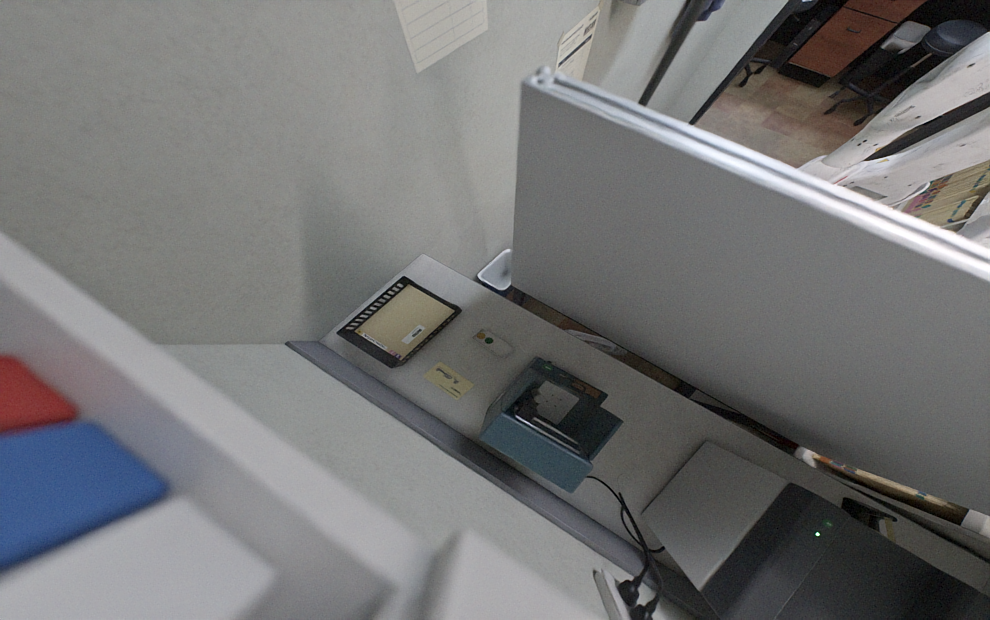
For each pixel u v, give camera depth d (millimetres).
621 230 291
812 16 1902
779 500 432
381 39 313
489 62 446
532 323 711
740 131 1909
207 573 66
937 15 1661
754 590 373
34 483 65
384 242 605
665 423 645
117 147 232
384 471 402
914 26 1712
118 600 56
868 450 493
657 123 185
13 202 215
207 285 382
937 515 632
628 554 537
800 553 381
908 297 185
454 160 568
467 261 1103
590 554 489
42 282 108
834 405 400
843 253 182
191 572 65
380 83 348
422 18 326
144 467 80
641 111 185
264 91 273
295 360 575
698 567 438
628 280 391
